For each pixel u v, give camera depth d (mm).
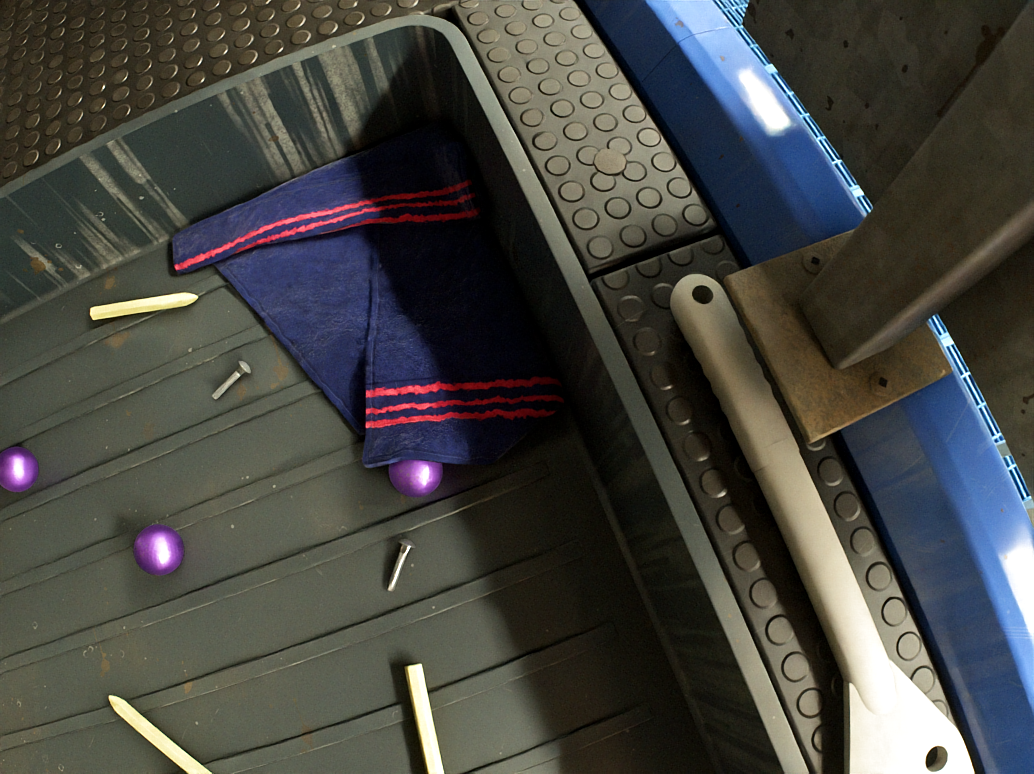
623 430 421
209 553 509
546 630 491
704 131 450
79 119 495
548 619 494
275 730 465
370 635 487
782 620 368
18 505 515
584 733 463
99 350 566
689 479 396
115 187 519
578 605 497
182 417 545
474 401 522
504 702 474
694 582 384
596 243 446
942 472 352
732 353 388
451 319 545
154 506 520
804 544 359
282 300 574
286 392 548
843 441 400
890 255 273
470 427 510
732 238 448
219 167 557
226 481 528
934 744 327
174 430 542
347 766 457
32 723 456
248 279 579
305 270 582
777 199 415
